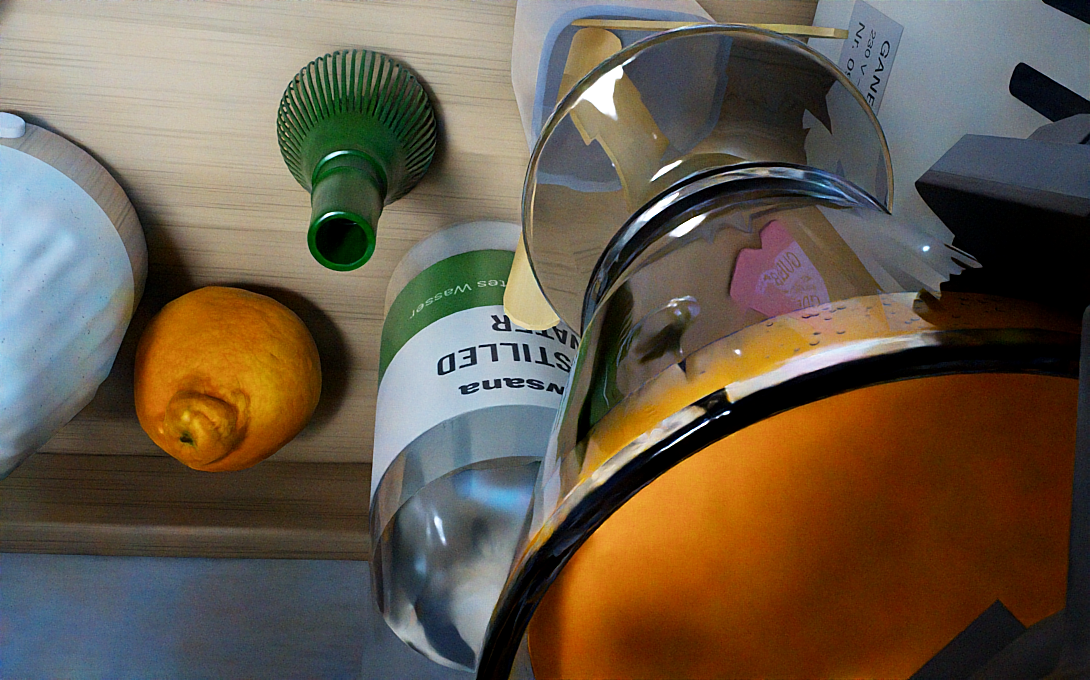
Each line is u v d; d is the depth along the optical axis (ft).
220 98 1.344
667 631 0.402
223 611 1.407
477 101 1.379
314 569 1.494
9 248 1.127
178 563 1.473
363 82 1.352
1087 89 0.780
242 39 1.313
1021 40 0.868
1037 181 0.296
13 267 1.114
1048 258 0.315
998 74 0.896
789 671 0.411
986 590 0.396
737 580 0.392
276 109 1.357
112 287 1.252
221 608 1.411
